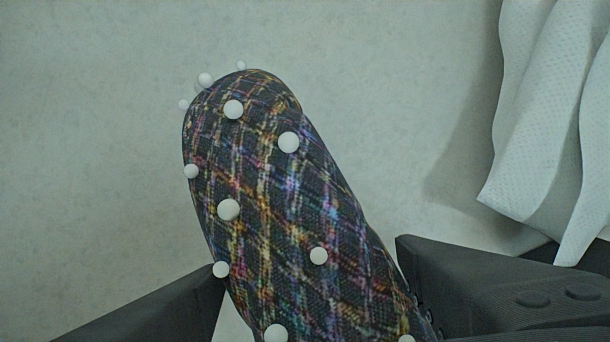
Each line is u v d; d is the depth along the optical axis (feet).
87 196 0.946
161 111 0.941
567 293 0.217
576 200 0.800
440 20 0.955
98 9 0.929
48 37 0.931
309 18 0.942
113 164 0.944
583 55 0.756
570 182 0.796
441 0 0.952
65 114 0.937
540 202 0.789
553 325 0.198
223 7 0.932
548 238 1.000
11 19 0.933
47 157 0.939
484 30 0.961
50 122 0.937
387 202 0.977
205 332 0.365
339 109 0.958
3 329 0.961
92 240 0.953
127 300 0.966
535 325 0.198
